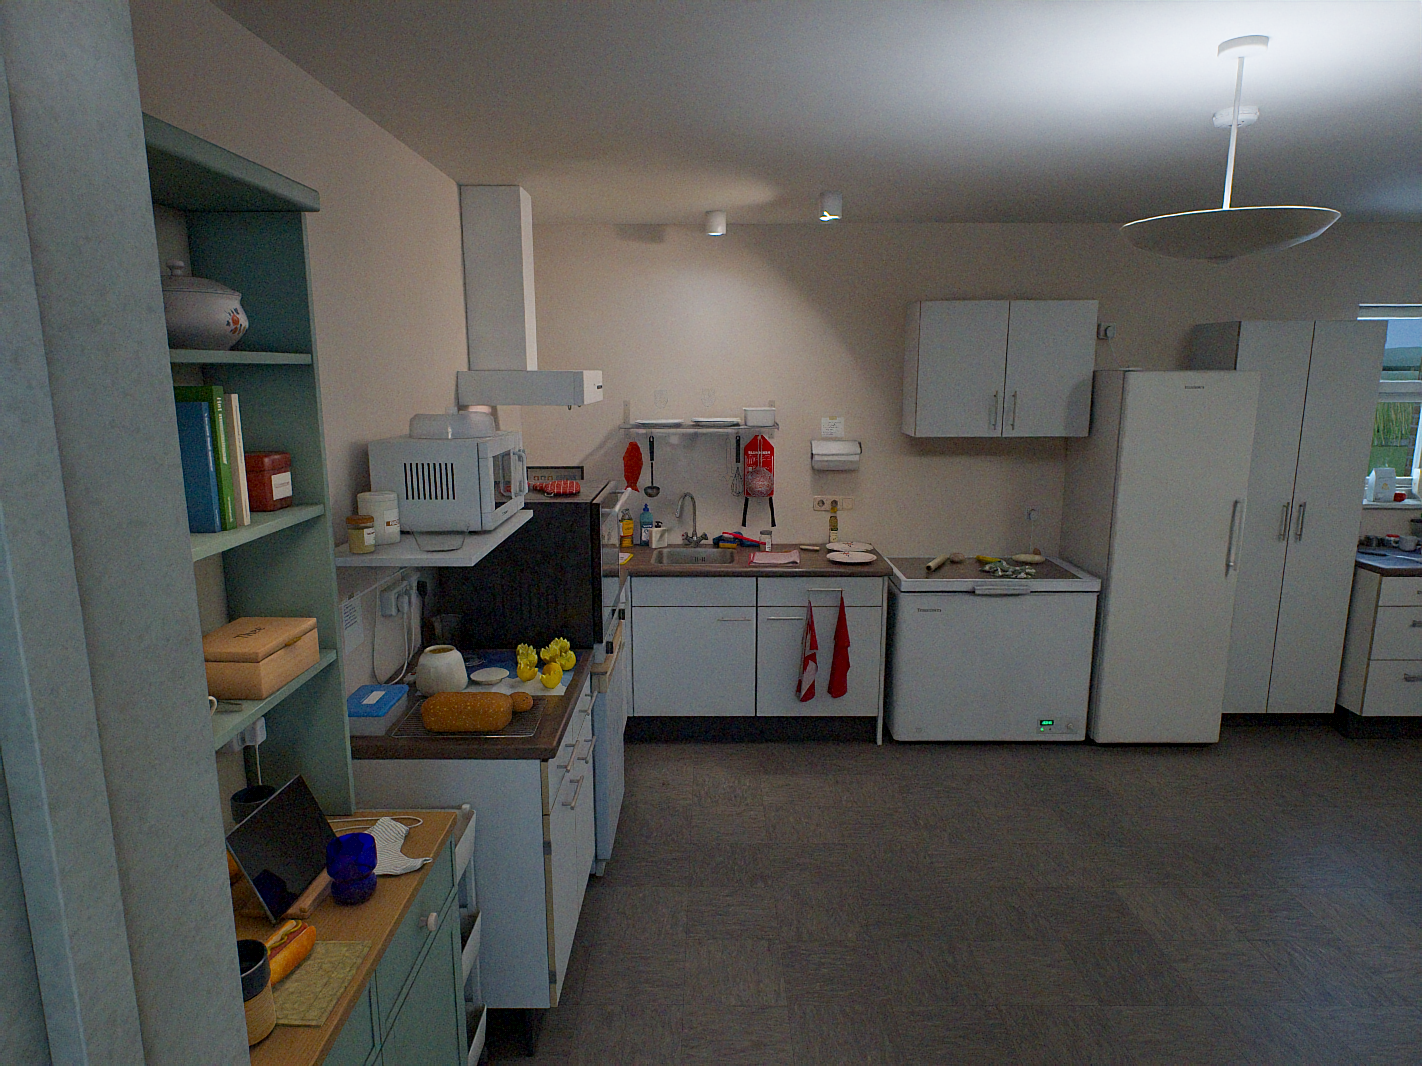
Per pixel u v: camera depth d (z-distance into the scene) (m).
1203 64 2.168
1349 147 2.987
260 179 1.459
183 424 1.422
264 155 2.005
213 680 1.545
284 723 1.866
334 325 2.378
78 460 0.308
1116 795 3.917
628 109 2.535
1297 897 3.160
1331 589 4.453
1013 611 4.278
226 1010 0.402
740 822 3.690
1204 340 4.519
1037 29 1.942
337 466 2.396
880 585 4.290
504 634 3.056
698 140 2.880
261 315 1.707
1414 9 1.837
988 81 2.293
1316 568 4.433
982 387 4.360
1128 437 4.078
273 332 1.713
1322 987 2.701
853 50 2.068
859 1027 2.540
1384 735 4.498
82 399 0.310
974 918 3.043
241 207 1.632
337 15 1.858
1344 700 4.525
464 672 2.617
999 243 4.546
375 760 2.269
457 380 3.532
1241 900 3.143
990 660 4.326
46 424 0.277
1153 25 1.921
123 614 0.332
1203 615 4.237
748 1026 2.545
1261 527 4.395
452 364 3.464
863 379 4.680
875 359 4.660
